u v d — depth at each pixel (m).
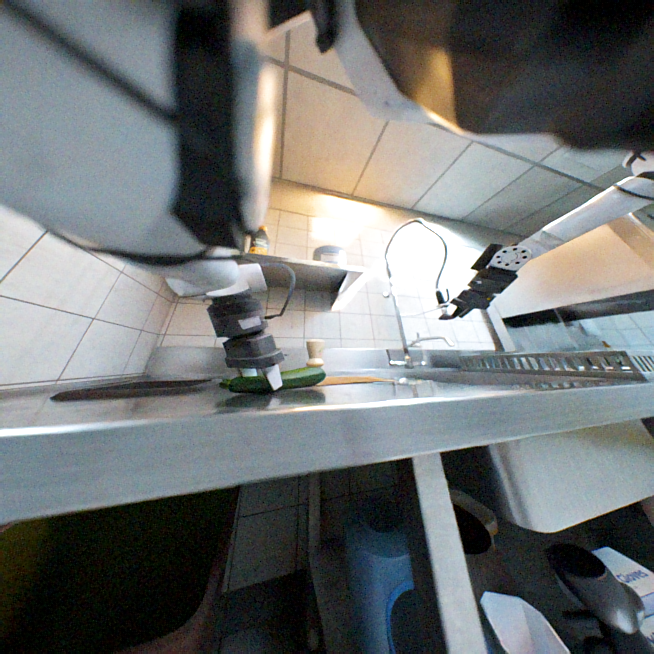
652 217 0.877
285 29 0.153
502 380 0.748
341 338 0.977
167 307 0.809
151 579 0.397
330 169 1.349
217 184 0.069
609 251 0.838
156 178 0.064
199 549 0.432
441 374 0.823
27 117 0.050
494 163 1.318
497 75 0.074
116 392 0.304
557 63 0.065
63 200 0.066
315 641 0.482
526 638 0.331
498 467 0.334
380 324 1.080
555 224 0.398
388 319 1.111
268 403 0.238
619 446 0.396
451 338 1.173
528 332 1.223
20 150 0.055
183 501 0.461
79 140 0.055
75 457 0.122
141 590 0.388
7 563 0.291
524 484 0.314
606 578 0.333
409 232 1.580
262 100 0.059
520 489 0.312
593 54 0.063
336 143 1.188
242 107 0.055
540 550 0.551
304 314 0.984
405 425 0.185
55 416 0.188
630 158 0.317
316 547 0.554
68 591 0.367
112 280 0.528
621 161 1.303
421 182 1.453
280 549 0.594
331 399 0.260
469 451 0.377
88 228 0.077
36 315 0.370
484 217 1.816
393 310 1.152
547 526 0.291
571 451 0.360
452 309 1.293
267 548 0.588
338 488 0.700
